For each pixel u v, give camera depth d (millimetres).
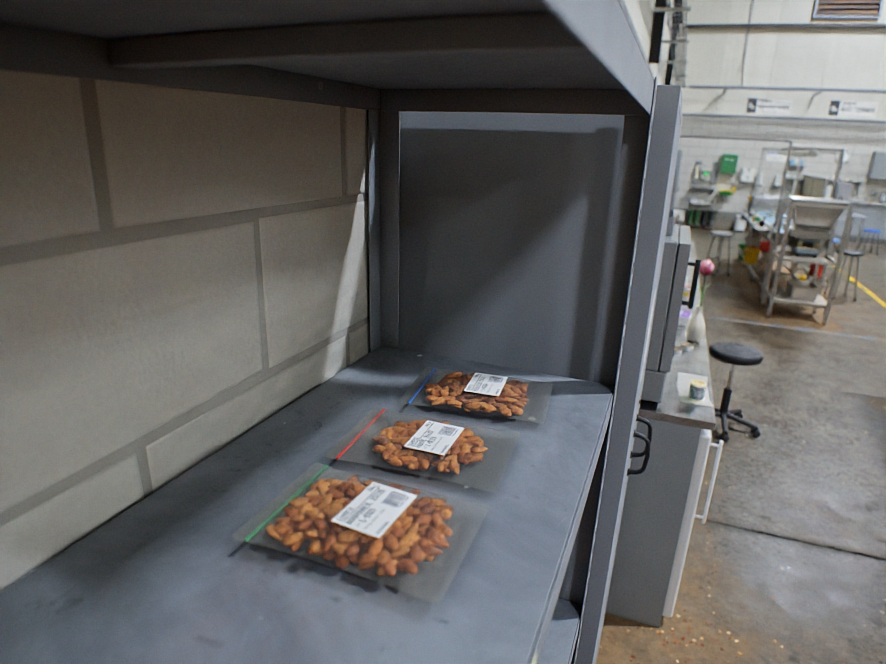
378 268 990
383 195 953
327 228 839
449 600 463
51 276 465
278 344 770
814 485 3193
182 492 591
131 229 532
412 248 1030
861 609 2302
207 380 655
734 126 13139
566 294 949
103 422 533
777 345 5542
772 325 6183
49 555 497
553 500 599
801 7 11987
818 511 2957
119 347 538
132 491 575
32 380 462
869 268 9651
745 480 3232
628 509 2111
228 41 424
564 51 350
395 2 328
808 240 6269
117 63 469
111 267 517
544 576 492
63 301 479
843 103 12205
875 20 11563
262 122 676
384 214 962
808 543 2708
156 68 490
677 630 2197
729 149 13316
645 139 781
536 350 997
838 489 3157
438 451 644
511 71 628
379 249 983
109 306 521
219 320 659
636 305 911
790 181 13030
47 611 432
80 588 457
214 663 397
